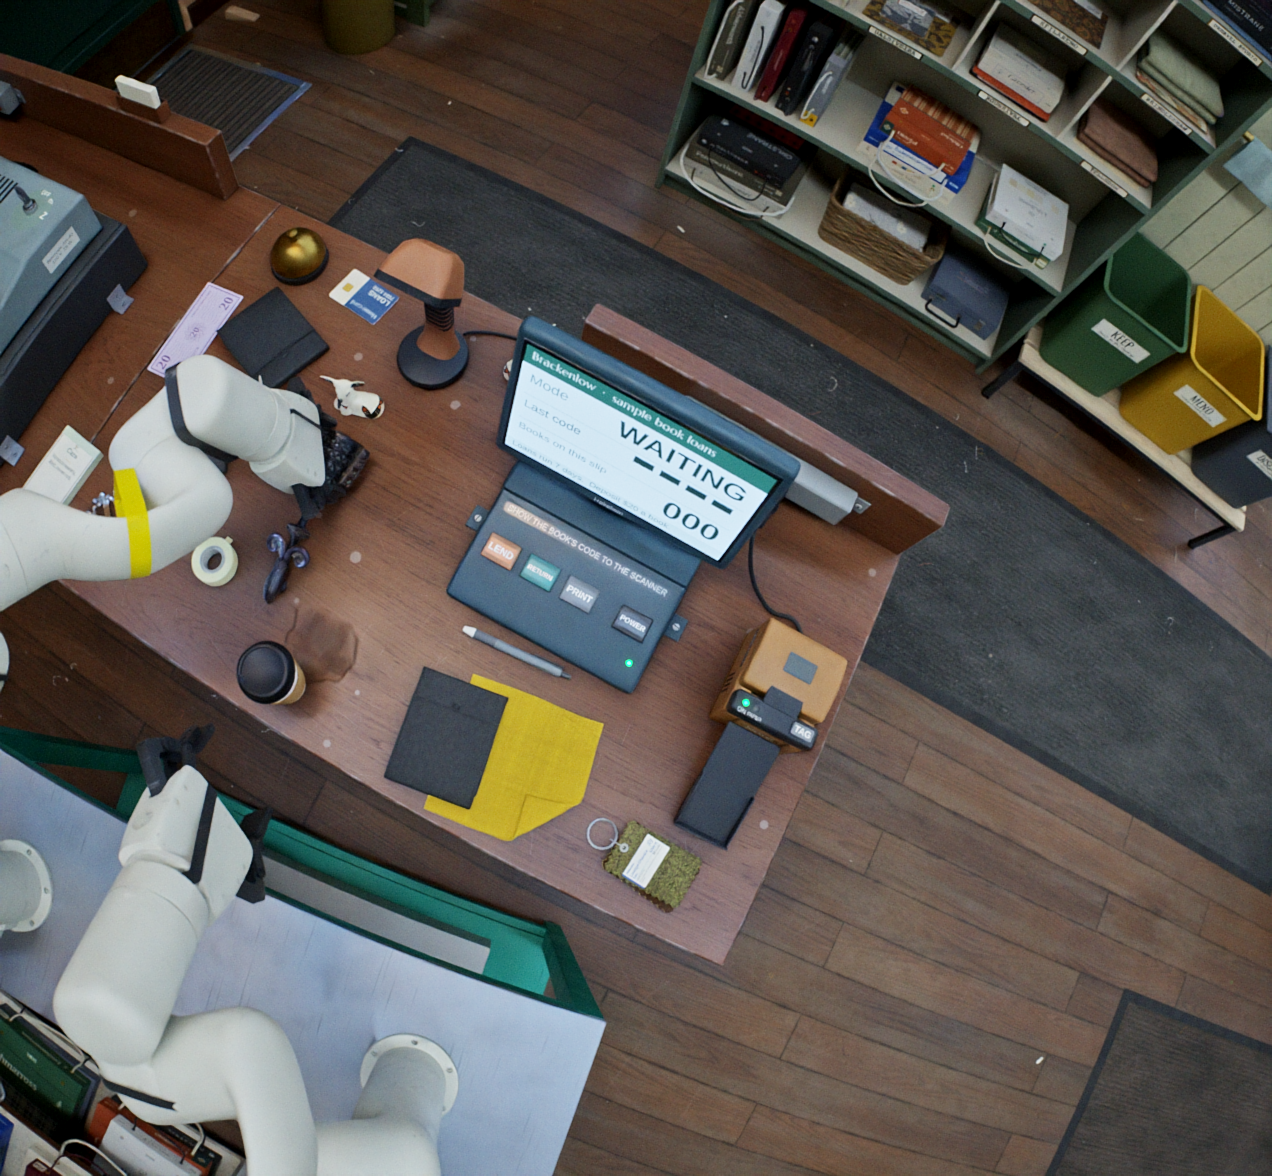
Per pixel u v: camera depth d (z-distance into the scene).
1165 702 2.223
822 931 1.839
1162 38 1.275
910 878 1.918
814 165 2.271
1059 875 2.012
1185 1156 1.885
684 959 1.756
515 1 2.351
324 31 2.097
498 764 0.892
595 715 0.931
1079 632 2.199
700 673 0.970
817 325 2.244
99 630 1.616
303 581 0.889
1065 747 2.100
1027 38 1.507
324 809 1.659
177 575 0.854
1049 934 1.965
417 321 0.997
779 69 1.710
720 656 0.981
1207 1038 1.997
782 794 0.957
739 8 1.586
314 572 0.895
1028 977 1.923
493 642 0.914
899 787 1.968
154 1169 1.151
